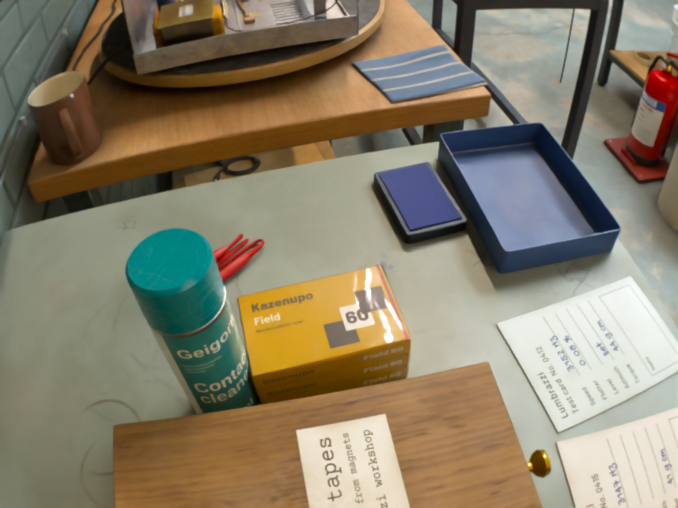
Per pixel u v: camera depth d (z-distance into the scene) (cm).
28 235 52.2
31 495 33.1
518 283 46.4
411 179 53.9
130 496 26.2
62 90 59.8
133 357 42.1
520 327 43.2
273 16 72.7
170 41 62.9
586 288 45.8
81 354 42.2
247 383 35.9
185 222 52.6
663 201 171.1
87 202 65.7
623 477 33.8
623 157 191.9
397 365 38.8
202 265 27.2
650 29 291.6
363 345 36.5
